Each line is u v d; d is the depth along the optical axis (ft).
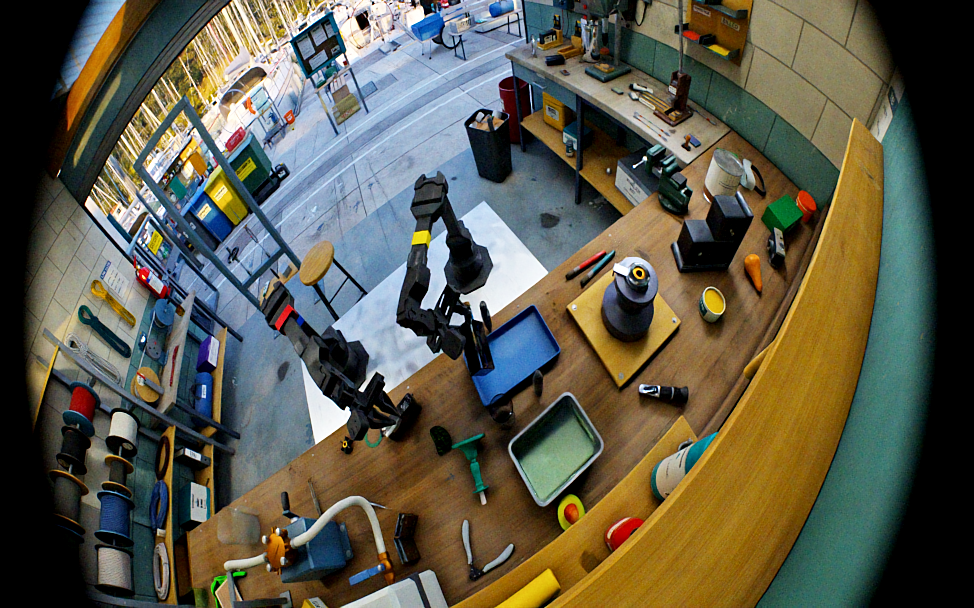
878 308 0.404
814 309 0.553
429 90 13.933
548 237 7.401
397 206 9.510
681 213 3.249
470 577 2.059
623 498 1.399
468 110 11.683
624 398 2.489
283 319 2.230
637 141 6.547
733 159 2.851
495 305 3.508
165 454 4.104
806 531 0.322
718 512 0.457
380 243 8.831
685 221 2.756
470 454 2.405
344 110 14.955
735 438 0.514
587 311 2.913
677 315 2.698
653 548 0.475
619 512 1.370
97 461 2.337
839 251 0.584
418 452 2.707
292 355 7.627
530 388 2.764
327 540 2.194
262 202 13.565
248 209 13.323
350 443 2.873
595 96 4.978
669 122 4.142
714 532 0.441
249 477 6.026
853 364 0.423
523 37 15.470
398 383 3.317
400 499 2.518
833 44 1.357
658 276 2.959
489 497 2.381
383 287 4.073
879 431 0.223
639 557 0.476
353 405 2.063
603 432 2.404
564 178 8.320
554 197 8.030
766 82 2.769
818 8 1.317
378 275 8.193
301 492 2.708
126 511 2.411
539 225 7.658
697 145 3.771
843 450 0.338
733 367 2.270
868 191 0.614
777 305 2.351
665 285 2.888
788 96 2.487
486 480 2.457
